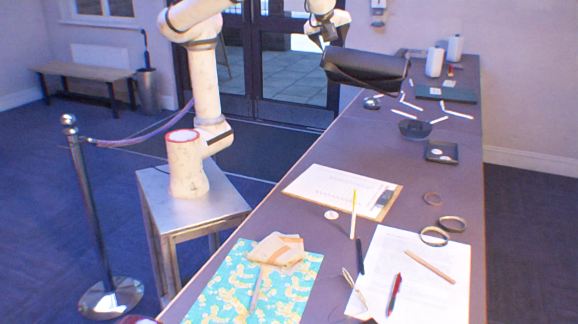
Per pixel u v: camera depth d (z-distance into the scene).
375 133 1.688
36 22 4.694
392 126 1.762
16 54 4.543
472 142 1.617
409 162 1.449
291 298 0.859
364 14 3.384
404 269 0.945
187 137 1.389
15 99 4.606
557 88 3.058
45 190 2.966
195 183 1.430
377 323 0.780
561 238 2.517
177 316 0.812
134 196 2.910
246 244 1.020
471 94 2.141
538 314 1.965
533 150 3.304
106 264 1.930
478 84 2.390
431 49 2.461
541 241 2.489
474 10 3.064
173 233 1.267
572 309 1.993
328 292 0.878
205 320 0.803
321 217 1.134
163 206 1.384
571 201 2.914
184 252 2.364
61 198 2.870
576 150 3.179
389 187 1.279
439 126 1.769
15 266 2.226
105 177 3.156
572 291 2.104
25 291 2.059
